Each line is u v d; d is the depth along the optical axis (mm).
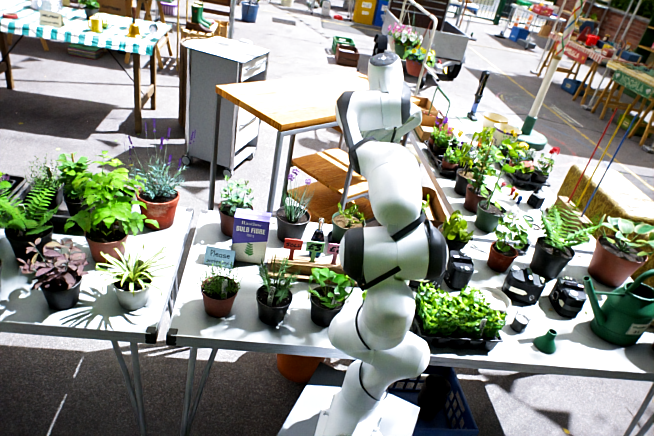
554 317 1769
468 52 9567
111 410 1919
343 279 1494
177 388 2056
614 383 2546
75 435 1810
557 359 1584
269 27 8270
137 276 1410
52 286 1356
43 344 2121
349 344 1166
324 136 4669
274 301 1464
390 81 1149
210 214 1934
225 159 3572
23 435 1776
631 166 5529
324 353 1460
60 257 1321
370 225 3445
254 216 1644
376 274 958
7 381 1944
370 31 9591
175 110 4554
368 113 1150
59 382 1981
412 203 929
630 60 7188
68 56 5273
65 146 3616
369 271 956
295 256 1705
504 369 1552
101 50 5439
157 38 3757
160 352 2197
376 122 1163
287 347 1438
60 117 4004
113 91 4673
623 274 1958
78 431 1825
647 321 1646
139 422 1646
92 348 2150
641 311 1624
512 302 1800
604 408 2388
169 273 1600
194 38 4059
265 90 2428
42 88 4432
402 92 1146
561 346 1642
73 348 2132
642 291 1714
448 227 1865
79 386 1982
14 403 1872
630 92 8749
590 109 7325
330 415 1318
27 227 1478
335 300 1459
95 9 3822
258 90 2409
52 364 2046
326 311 1465
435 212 3658
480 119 3621
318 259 1714
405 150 1006
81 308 1408
